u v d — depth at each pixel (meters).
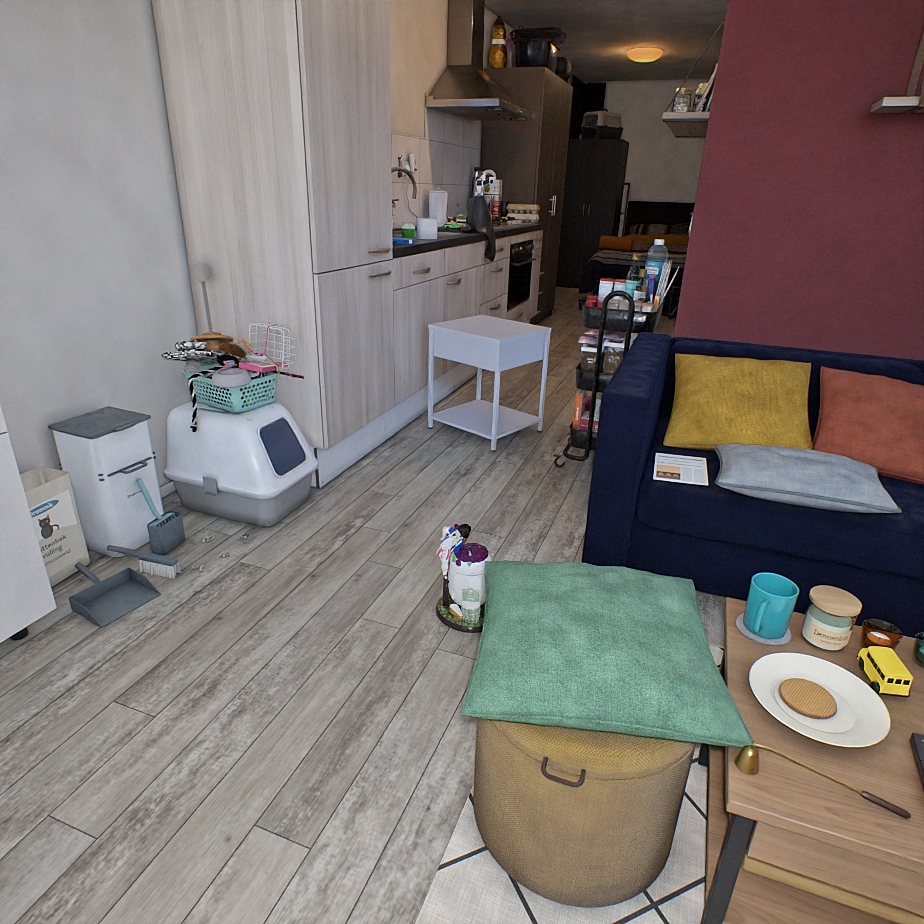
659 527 1.783
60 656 1.666
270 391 2.353
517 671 0.973
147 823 1.243
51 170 1.888
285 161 2.135
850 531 1.588
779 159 2.131
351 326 2.530
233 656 1.685
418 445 3.090
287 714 1.507
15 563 1.576
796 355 2.104
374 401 2.826
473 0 4.081
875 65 1.955
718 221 2.262
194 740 1.429
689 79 7.426
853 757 0.917
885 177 2.047
